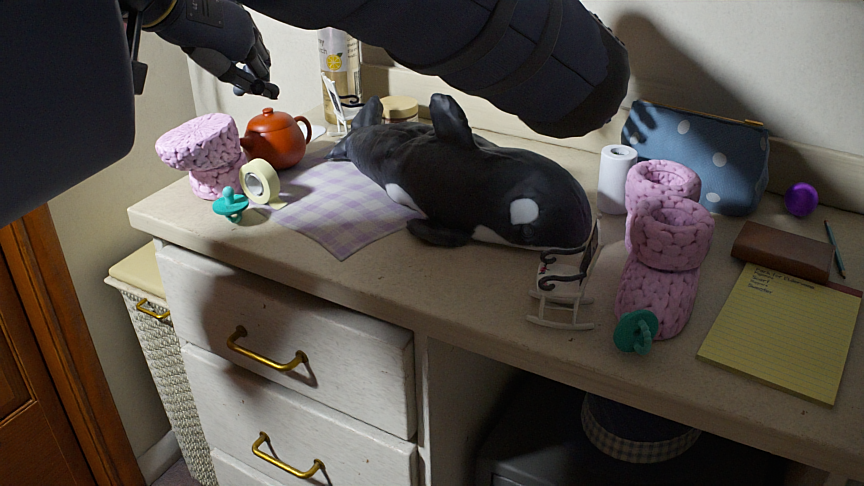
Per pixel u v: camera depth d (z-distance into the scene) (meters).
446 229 0.792
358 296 0.736
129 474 1.491
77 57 0.319
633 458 0.864
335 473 0.939
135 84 0.530
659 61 0.915
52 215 1.198
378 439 0.854
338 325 0.785
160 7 0.572
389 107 1.058
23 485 1.331
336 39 1.045
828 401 0.563
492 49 0.365
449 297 0.718
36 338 1.293
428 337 0.746
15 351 1.257
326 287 0.756
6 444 1.277
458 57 0.362
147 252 1.325
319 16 0.294
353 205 0.888
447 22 0.334
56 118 0.323
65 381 1.313
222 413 1.028
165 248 0.928
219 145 0.861
